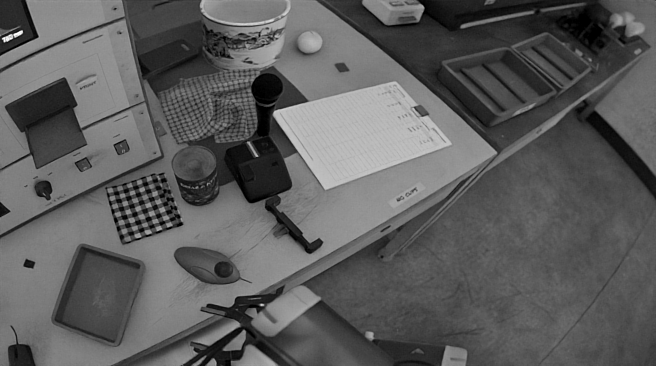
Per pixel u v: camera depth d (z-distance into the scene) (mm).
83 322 513
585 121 2150
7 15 279
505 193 1725
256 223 658
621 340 1393
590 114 2106
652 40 1493
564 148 1969
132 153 618
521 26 1184
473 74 958
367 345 300
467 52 1016
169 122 737
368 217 695
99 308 531
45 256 557
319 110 802
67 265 559
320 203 696
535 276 1520
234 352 418
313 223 674
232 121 727
